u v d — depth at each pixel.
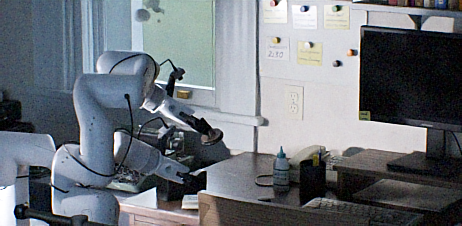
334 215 3.250
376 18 4.216
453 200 3.919
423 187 4.056
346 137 4.350
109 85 3.338
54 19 4.880
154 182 4.352
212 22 4.514
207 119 4.604
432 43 3.872
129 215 3.962
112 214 3.346
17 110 5.011
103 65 3.442
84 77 3.357
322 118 4.384
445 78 3.871
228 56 4.513
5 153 3.513
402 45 3.923
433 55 3.877
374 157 4.067
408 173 3.888
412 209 3.867
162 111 3.815
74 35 4.905
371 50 3.979
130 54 3.441
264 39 4.437
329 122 4.373
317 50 4.338
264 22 4.424
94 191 3.367
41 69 4.956
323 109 4.376
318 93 4.375
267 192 4.038
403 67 3.935
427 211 3.848
